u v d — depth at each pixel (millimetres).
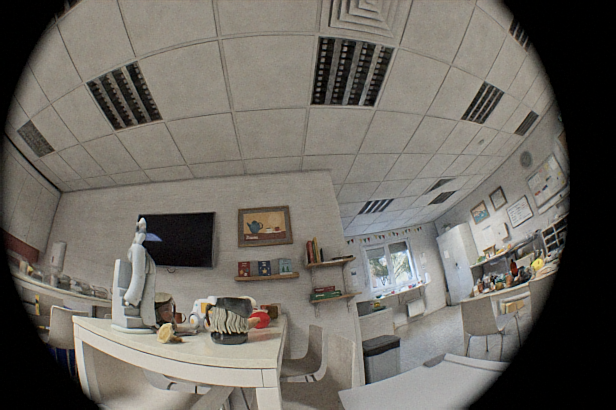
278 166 2160
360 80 1374
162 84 1166
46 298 767
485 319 823
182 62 1064
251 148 1881
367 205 3341
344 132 1795
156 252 1632
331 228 1928
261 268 1636
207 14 827
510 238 2253
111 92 1120
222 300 469
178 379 713
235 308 452
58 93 847
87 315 757
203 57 1069
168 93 1242
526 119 1435
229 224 1930
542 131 1347
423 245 4618
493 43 770
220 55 1086
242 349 369
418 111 1567
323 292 1446
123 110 1313
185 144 1722
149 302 457
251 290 1612
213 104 1406
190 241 1715
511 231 2247
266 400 244
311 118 1630
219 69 1166
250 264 1735
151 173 2010
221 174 2182
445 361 365
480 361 237
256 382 267
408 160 2248
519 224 2039
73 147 1393
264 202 2064
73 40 592
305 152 2003
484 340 1079
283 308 1536
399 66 1188
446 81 1242
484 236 3030
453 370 285
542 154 1431
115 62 897
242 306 463
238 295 1583
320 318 1488
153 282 499
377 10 821
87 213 1886
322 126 1716
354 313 1497
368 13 854
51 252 1397
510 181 2318
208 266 1606
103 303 1059
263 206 2041
